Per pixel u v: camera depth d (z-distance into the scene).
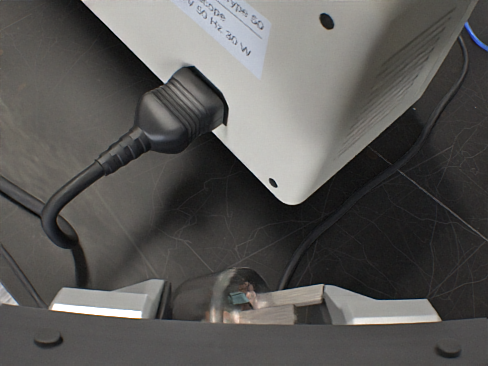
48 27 0.324
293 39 0.172
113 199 0.279
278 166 0.242
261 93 0.212
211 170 0.291
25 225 0.268
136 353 0.098
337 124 0.196
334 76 0.169
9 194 0.268
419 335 0.107
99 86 0.307
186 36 0.231
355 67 0.162
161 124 0.232
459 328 0.109
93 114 0.299
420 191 0.297
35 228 0.268
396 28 0.154
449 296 0.272
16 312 0.107
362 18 0.142
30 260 0.260
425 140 0.312
